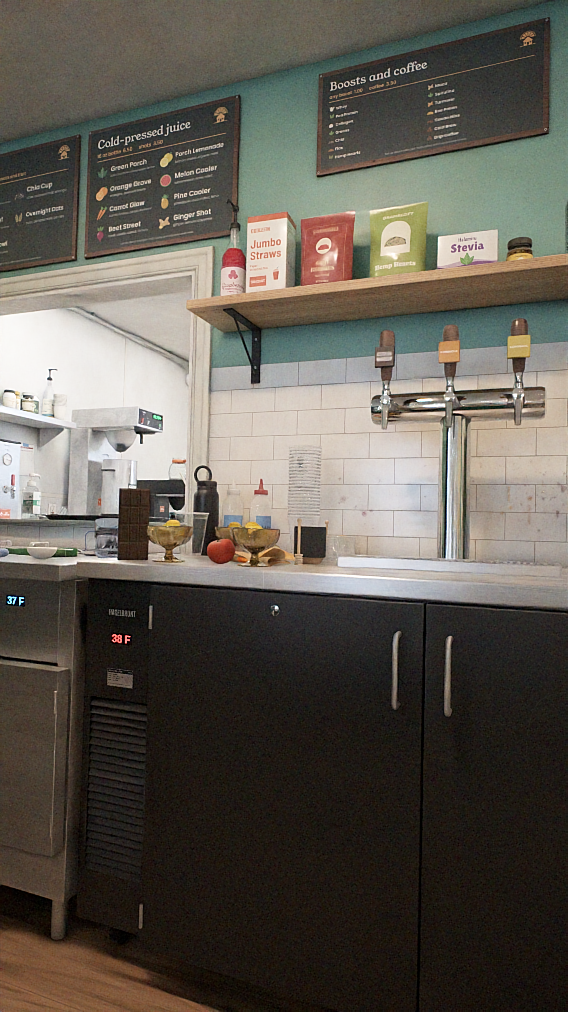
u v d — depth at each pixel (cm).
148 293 231.2
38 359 401.7
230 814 131.5
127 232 221.9
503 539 173.4
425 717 117.8
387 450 186.2
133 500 153.7
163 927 136.1
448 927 114.8
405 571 138.2
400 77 188.1
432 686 117.6
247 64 201.4
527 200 174.7
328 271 180.0
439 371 181.6
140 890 143.8
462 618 116.1
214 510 185.1
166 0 177.6
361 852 121.2
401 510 184.0
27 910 165.6
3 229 243.2
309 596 127.1
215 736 133.5
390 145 188.3
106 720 149.3
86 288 228.8
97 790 149.3
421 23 183.3
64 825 149.7
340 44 192.1
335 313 185.9
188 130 214.4
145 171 220.2
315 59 198.5
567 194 171.0
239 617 132.5
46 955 148.7
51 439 399.7
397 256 174.2
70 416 429.9
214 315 190.5
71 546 226.8
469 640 115.5
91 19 185.0
